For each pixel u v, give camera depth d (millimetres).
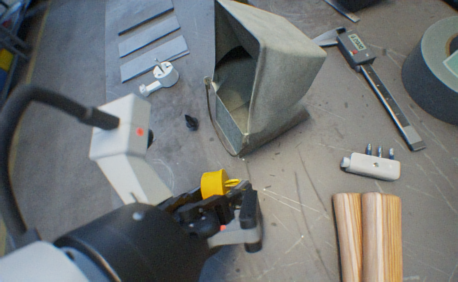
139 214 106
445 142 234
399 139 247
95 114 97
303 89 204
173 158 306
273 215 247
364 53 286
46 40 2450
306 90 216
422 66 232
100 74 1870
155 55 400
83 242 81
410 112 257
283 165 267
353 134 262
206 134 310
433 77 220
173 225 112
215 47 205
